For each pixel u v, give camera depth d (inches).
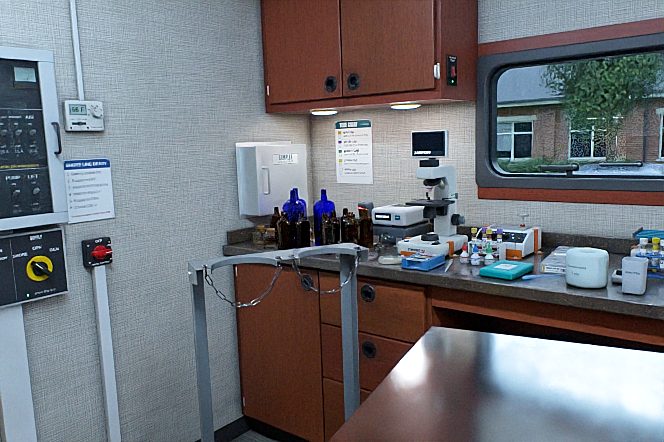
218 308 96.11
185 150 88.81
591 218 80.86
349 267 72.56
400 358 77.02
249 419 103.46
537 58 82.33
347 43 87.59
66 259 74.98
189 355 91.90
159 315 86.92
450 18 80.43
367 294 80.11
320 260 82.07
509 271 66.50
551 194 83.74
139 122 82.19
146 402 86.05
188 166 89.45
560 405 33.42
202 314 65.44
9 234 66.97
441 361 40.60
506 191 88.01
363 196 105.75
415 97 82.27
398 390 36.16
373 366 80.17
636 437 29.65
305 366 88.79
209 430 67.41
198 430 94.33
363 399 82.15
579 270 61.23
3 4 67.12
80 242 76.34
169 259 87.72
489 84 88.92
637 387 35.41
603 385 35.86
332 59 89.81
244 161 96.99
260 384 96.21
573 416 32.07
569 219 82.80
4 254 66.49
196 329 65.35
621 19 75.21
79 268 76.46
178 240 88.82
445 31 79.52
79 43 74.56
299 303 87.81
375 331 79.13
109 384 79.81
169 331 88.55
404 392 35.84
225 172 95.47
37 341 72.67
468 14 84.80
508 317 67.26
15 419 69.53
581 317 61.92
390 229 90.44
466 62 85.26
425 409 33.50
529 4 82.39
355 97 88.96
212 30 91.50
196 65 89.46
